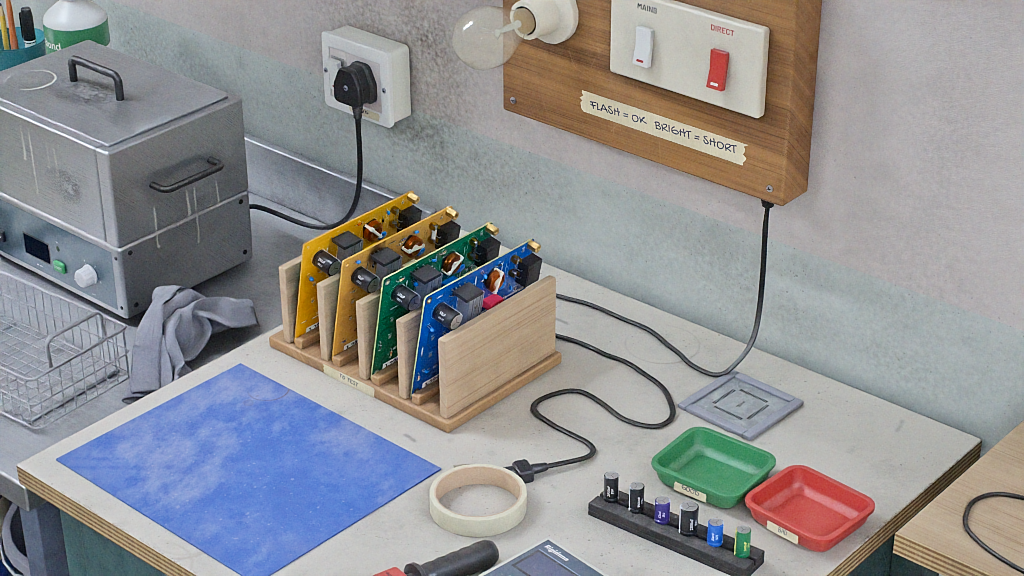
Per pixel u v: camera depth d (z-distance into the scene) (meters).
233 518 1.632
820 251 1.795
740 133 1.745
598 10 1.802
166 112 2.017
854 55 1.685
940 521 1.526
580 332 1.906
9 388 1.856
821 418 1.767
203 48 2.308
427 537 1.611
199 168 2.042
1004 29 1.576
